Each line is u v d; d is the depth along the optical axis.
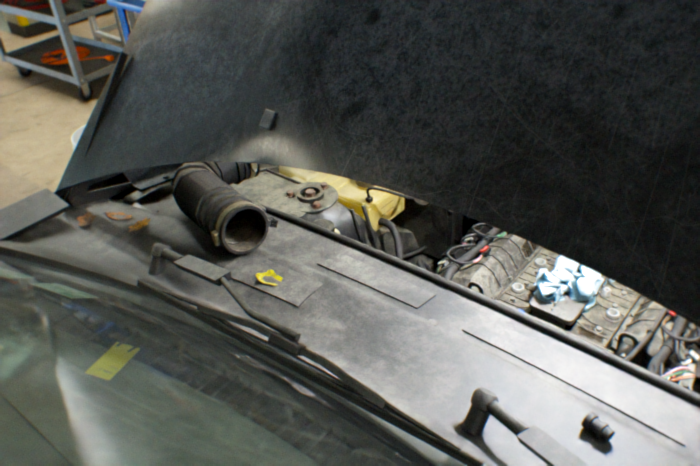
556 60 0.759
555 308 1.268
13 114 3.955
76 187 1.238
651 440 0.792
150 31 1.210
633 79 0.711
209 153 1.043
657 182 0.684
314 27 0.952
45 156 3.488
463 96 0.816
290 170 1.594
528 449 0.728
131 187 1.355
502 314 1.005
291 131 0.953
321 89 0.933
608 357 0.912
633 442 0.788
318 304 1.017
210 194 1.135
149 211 1.262
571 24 0.757
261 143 0.982
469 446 0.767
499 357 0.918
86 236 1.183
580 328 1.261
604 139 0.718
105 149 1.197
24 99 4.137
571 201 0.728
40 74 4.483
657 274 0.672
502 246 1.415
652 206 0.683
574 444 0.789
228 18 1.078
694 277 0.653
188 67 1.111
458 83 0.822
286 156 0.954
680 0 0.699
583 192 0.722
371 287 1.060
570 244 0.723
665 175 0.680
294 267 1.095
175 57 1.139
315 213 1.381
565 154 0.738
